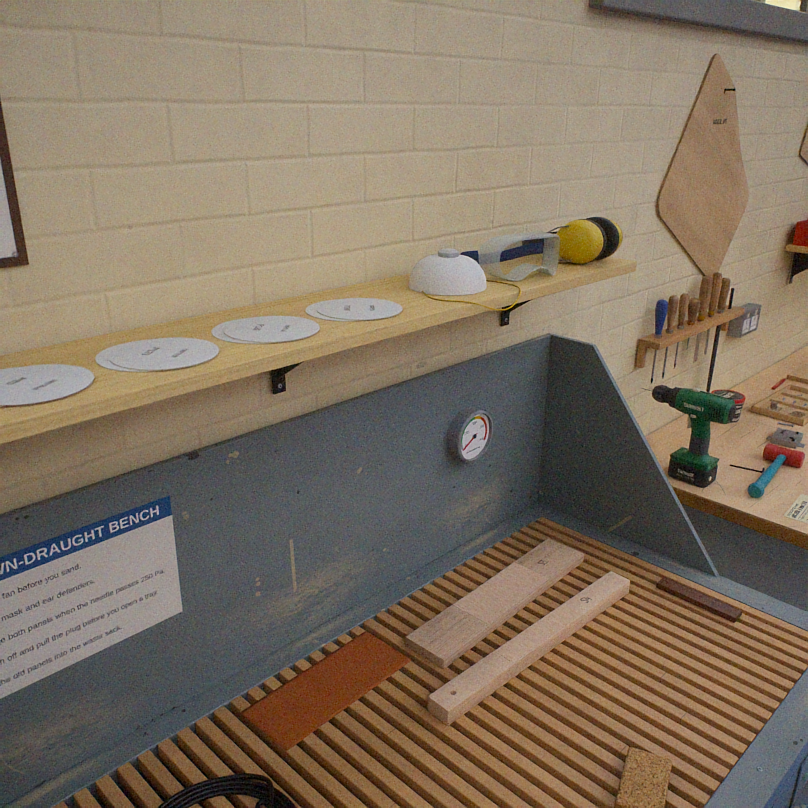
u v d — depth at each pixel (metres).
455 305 1.158
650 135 1.849
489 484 1.714
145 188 0.993
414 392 1.449
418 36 1.252
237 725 1.203
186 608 1.197
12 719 1.036
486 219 1.496
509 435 1.720
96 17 0.897
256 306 1.138
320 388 1.302
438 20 1.274
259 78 1.068
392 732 1.194
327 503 1.360
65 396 0.782
